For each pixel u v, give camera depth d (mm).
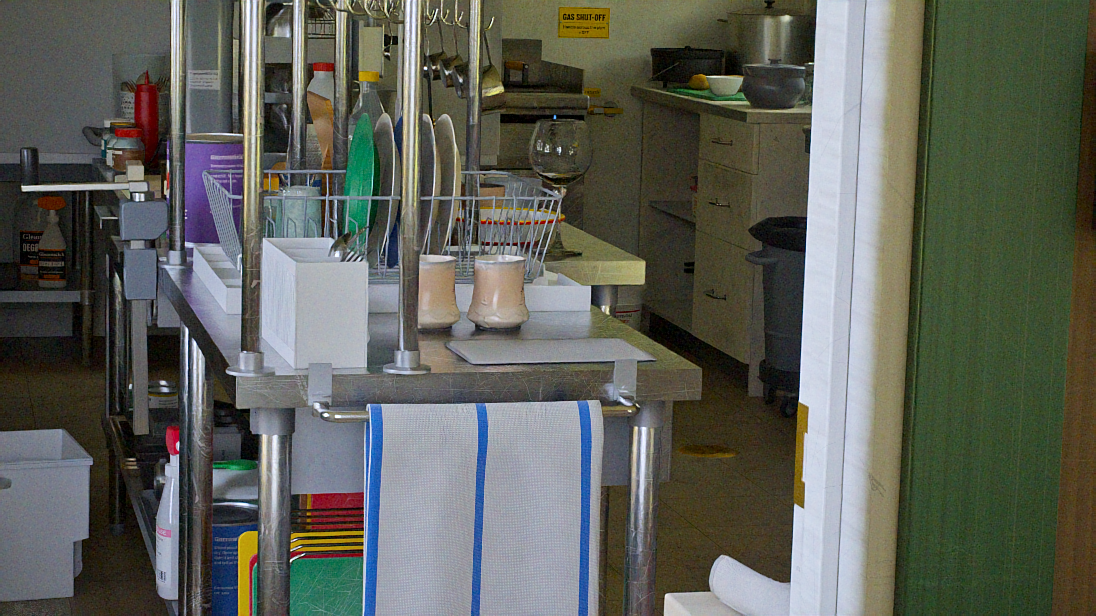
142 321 3910
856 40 1333
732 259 7694
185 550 3935
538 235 4175
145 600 5090
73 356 7976
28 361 7860
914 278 1310
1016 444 1330
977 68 1291
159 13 6071
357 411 2834
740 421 7202
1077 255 1339
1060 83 1303
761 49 8476
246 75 2818
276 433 2911
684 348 8431
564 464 2881
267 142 5737
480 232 3787
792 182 7532
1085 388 1353
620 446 3098
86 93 6054
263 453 2923
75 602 5059
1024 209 1310
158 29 6076
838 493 1372
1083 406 1354
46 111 6035
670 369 2986
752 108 7616
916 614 1331
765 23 8461
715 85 7966
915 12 1294
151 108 5436
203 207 4014
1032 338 1323
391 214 3477
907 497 1322
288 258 2937
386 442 2826
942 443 1319
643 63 8727
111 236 4526
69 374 7651
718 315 7838
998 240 1309
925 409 1314
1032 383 1327
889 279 1314
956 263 1305
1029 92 1300
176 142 3741
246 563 3736
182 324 3884
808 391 1426
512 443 2866
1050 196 1312
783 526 5905
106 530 5674
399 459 2834
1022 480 1334
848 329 1359
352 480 3020
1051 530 1343
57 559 5072
